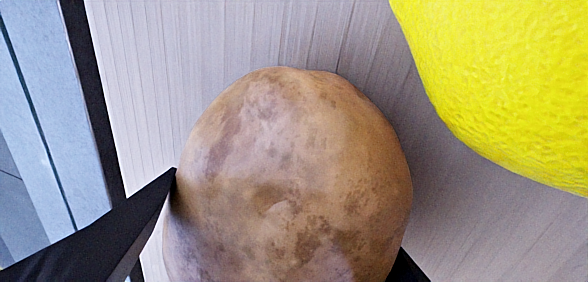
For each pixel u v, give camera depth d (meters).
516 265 0.152
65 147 0.339
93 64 0.291
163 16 0.148
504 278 0.157
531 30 0.058
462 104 0.073
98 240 0.083
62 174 0.367
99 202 0.371
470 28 0.066
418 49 0.081
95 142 0.320
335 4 0.121
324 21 0.126
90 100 0.300
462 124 0.076
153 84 0.170
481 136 0.074
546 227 0.137
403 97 0.130
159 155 0.197
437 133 0.133
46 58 0.282
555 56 0.057
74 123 0.314
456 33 0.069
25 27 0.272
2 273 0.068
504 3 0.061
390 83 0.129
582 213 0.129
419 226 0.159
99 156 0.330
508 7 0.060
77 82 0.284
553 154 0.066
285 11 0.129
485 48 0.064
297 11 0.127
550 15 0.056
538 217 0.136
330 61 0.133
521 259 0.149
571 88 0.057
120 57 0.169
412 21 0.081
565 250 0.140
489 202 0.140
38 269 0.071
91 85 0.296
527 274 0.152
